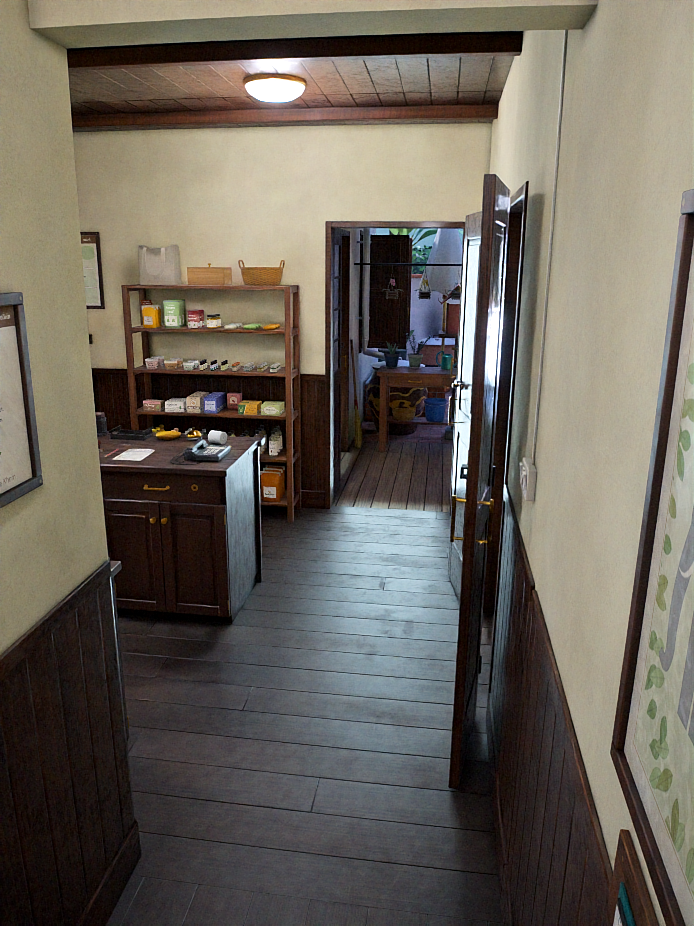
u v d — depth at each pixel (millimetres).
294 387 5055
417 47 2745
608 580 1048
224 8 1379
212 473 3331
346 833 2293
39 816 1608
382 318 7453
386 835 2286
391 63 3141
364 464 6507
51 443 1611
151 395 5250
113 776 1994
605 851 966
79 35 1491
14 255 1435
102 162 4886
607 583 1053
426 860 2188
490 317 2092
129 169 4873
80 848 1817
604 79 1210
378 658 3325
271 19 1396
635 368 953
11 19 1377
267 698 3012
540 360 1828
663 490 781
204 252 4953
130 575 3568
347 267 6451
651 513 799
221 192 4827
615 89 1126
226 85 3556
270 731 2798
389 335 7483
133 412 4986
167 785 2498
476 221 3417
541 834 1476
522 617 1966
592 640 1131
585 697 1159
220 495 3382
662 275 849
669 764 715
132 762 2611
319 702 2987
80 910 1819
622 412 1012
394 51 2761
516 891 1797
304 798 2445
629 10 1048
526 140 2424
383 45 2761
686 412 718
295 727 2824
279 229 4839
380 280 7354
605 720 1022
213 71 3289
